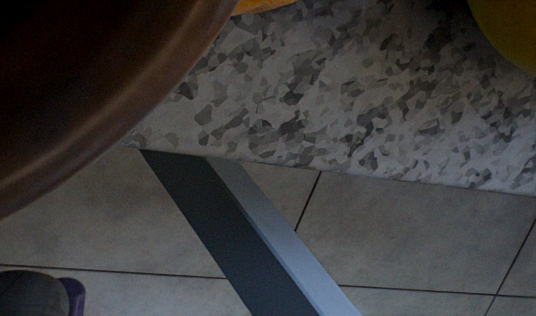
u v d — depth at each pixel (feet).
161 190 4.667
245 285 1.969
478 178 1.267
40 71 0.420
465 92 1.193
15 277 0.435
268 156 1.127
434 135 1.206
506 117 1.237
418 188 5.273
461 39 1.154
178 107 1.054
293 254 1.967
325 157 1.159
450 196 5.387
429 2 1.113
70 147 0.413
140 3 0.409
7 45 0.428
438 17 1.127
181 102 1.052
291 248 1.986
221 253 2.041
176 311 5.038
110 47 0.412
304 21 1.064
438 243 5.518
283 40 1.065
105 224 4.637
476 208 5.504
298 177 4.936
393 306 5.613
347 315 1.858
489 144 1.247
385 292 5.538
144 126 1.049
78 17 0.421
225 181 2.104
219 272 5.025
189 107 1.059
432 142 1.210
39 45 0.424
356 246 5.297
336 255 5.273
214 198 2.097
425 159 1.218
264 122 1.104
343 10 1.076
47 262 4.613
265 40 1.056
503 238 5.697
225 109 1.077
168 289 4.954
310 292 1.860
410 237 5.416
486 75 1.193
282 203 4.974
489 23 0.997
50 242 4.569
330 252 5.247
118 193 4.585
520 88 1.223
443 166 1.235
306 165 1.155
